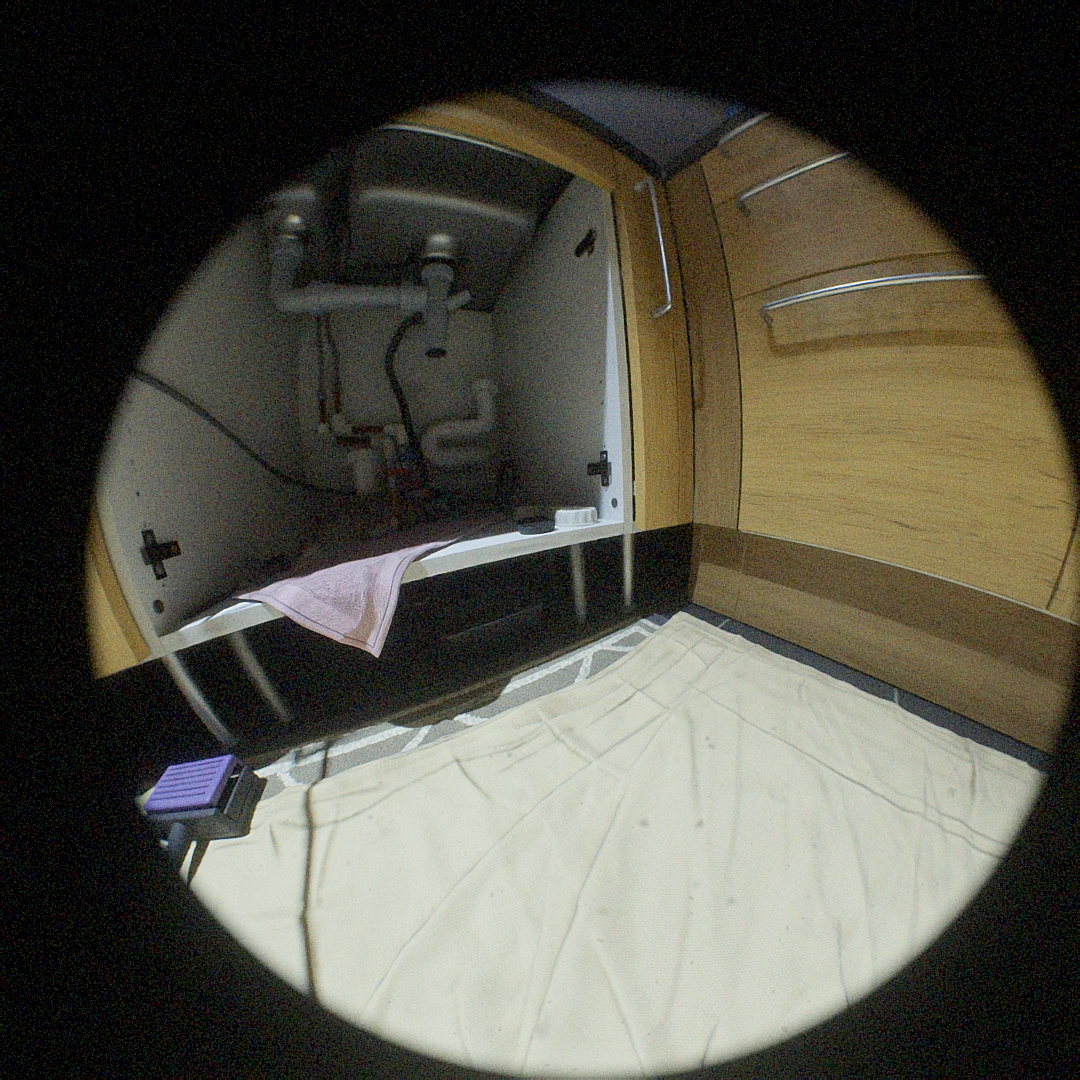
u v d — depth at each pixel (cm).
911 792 9.0
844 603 26.4
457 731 24.1
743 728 21.7
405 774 17.6
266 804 10.0
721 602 44.8
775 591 35.4
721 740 20.9
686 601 52.3
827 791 13.0
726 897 8.6
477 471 61.2
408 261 22.0
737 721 22.6
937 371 8.1
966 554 10.6
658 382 29.0
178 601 8.7
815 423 21.1
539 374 42.4
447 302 27.3
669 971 5.1
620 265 22.1
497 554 25.9
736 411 28.8
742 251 16.7
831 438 20.2
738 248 16.8
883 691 20.9
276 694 18.3
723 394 29.4
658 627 42.7
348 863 9.0
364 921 5.7
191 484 10.3
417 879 9.7
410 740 22.0
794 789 14.2
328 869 7.9
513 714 25.1
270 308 15.4
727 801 15.0
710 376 29.8
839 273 10.5
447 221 16.7
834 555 26.6
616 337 25.5
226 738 12.5
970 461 8.5
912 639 18.6
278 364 23.8
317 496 45.6
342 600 16.6
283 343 23.3
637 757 20.5
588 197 16.7
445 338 30.5
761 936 5.6
